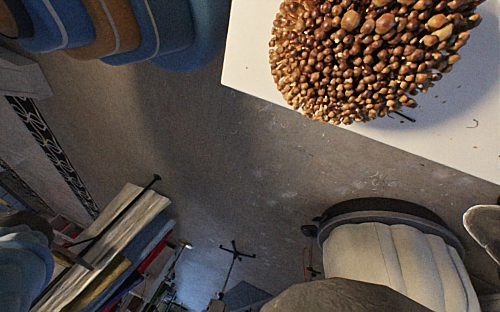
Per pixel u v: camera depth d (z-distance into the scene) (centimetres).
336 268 113.4
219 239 255.4
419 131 24.8
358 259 104.2
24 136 261.7
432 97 22.1
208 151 150.3
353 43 12.0
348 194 128.9
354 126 27.3
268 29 23.4
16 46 149.9
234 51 26.4
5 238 18.1
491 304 136.3
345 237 116.7
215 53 94.0
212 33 80.1
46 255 18.8
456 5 10.0
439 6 10.1
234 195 176.8
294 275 245.5
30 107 203.6
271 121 113.7
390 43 11.5
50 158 280.2
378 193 120.0
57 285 131.7
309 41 12.8
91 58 57.9
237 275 328.9
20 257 16.7
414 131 25.0
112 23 50.3
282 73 16.3
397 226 106.0
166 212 259.4
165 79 120.9
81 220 487.7
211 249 291.0
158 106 138.0
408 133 25.4
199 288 521.6
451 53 12.3
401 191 113.4
